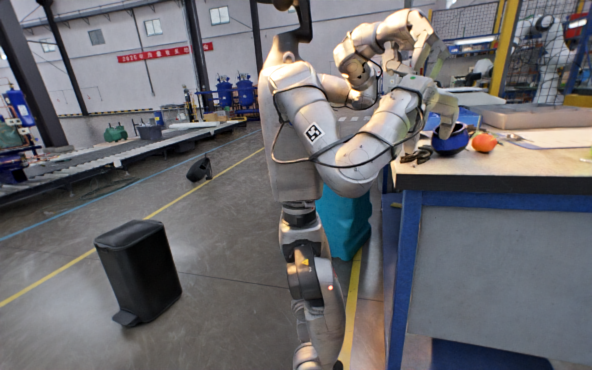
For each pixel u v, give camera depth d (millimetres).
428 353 976
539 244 629
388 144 369
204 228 2390
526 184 527
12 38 6018
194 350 1250
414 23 443
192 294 1607
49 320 1496
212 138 7120
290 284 614
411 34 448
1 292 1762
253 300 1526
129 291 1326
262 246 2048
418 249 719
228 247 2069
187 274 1792
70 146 7158
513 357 941
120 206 3041
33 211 3101
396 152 382
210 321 1405
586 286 636
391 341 809
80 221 2733
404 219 652
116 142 5733
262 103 524
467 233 666
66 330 1419
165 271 1452
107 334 1373
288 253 687
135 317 1383
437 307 771
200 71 12787
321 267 619
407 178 588
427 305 778
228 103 10400
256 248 2028
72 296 1668
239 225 2394
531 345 733
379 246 1929
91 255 2103
